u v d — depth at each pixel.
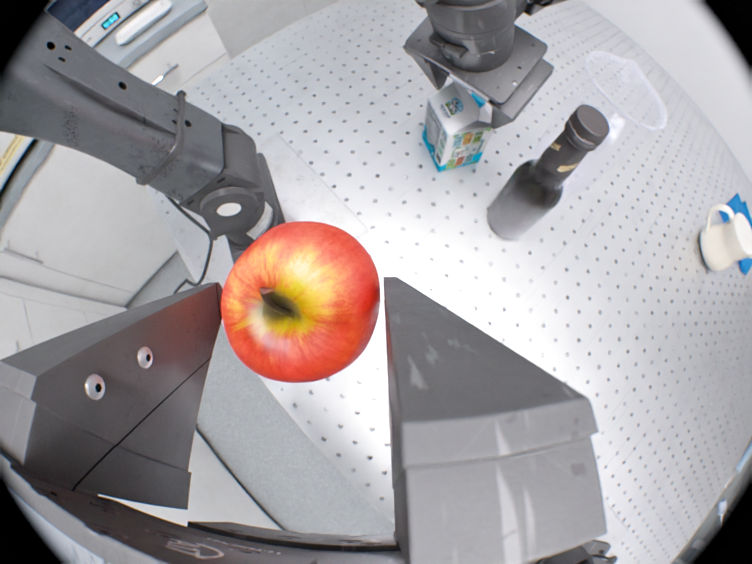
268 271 0.102
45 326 0.612
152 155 0.160
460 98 0.306
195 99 0.444
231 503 0.868
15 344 0.451
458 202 0.385
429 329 0.063
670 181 0.390
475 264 0.368
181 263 1.290
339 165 0.401
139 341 0.069
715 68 0.316
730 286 0.344
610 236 0.371
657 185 0.388
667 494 0.277
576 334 0.345
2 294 0.466
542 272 0.363
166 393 0.078
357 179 0.395
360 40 0.457
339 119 0.418
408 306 0.080
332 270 0.103
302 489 1.075
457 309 0.357
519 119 0.413
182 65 0.620
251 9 1.058
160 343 0.079
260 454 1.109
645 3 0.363
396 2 0.486
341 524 1.037
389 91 0.427
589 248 0.368
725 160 0.405
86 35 0.443
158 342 0.078
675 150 0.405
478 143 0.347
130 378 0.063
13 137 0.333
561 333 0.347
